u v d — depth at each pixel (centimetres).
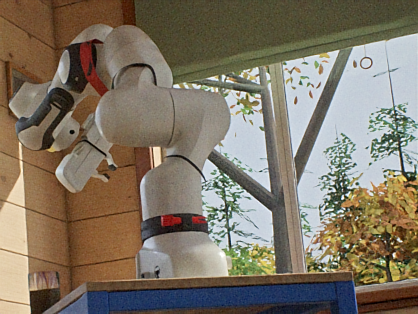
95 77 234.2
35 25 423.7
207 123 209.6
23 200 391.7
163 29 415.7
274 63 395.8
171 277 193.9
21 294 379.3
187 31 411.7
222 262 195.7
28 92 278.7
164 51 413.9
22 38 411.8
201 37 409.0
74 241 418.2
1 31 397.5
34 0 426.5
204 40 408.4
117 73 221.4
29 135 270.1
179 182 204.7
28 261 387.8
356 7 388.1
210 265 194.2
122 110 205.5
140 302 179.6
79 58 234.1
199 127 208.6
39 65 421.1
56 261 407.2
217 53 405.4
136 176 411.2
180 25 413.2
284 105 406.9
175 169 205.2
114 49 226.0
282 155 403.8
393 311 368.2
